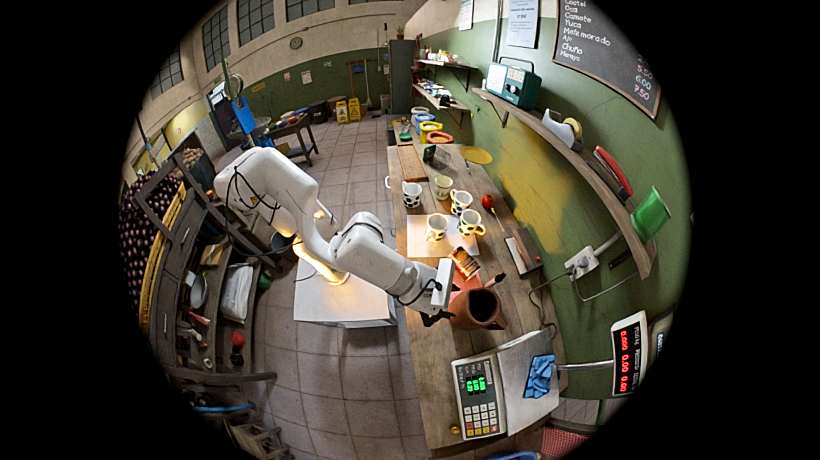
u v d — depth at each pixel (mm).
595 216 320
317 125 3767
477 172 994
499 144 811
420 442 513
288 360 912
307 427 498
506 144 751
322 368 926
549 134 313
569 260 406
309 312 588
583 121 289
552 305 488
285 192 265
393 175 962
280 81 2834
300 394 725
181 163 337
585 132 297
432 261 644
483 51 640
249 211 1153
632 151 139
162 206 236
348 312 603
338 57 2812
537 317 471
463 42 778
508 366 303
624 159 176
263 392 617
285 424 443
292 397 683
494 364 334
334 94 3613
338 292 653
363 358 1019
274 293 1284
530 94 389
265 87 2783
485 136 930
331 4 1537
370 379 910
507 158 769
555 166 473
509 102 489
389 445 488
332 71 3083
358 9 1811
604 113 195
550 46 248
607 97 156
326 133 3350
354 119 3612
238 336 682
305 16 1578
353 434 543
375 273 264
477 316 484
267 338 995
